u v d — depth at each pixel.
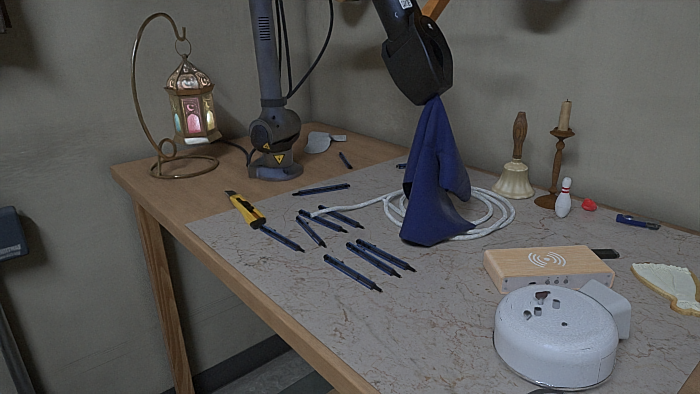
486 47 0.958
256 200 0.915
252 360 1.654
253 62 1.332
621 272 0.644
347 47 1.291
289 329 0.561
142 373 1.391
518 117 0.854
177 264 1.362
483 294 0.605
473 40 0.977
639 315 0.557
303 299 0.606
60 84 1.047
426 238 0.709
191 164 1.131
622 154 0.809
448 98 1.068
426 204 0.716
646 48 0.739
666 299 0.585
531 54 0.887
